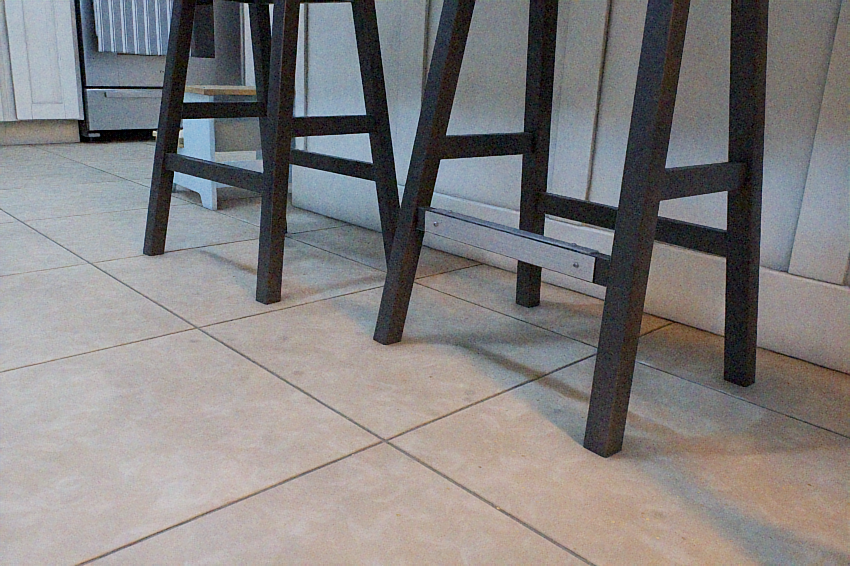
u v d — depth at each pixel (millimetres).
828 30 1058
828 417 959
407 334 1178
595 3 1311
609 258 834
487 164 1577
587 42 1336
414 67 1671
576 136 1387
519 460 819
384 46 1750
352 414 906
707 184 887
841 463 845
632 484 782
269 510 708
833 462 846
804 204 1111
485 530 693
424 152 1054
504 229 948
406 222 1086
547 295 1413
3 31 2905
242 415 890
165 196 1528
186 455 796
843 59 1040
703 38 1192
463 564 645
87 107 3168
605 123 1351
